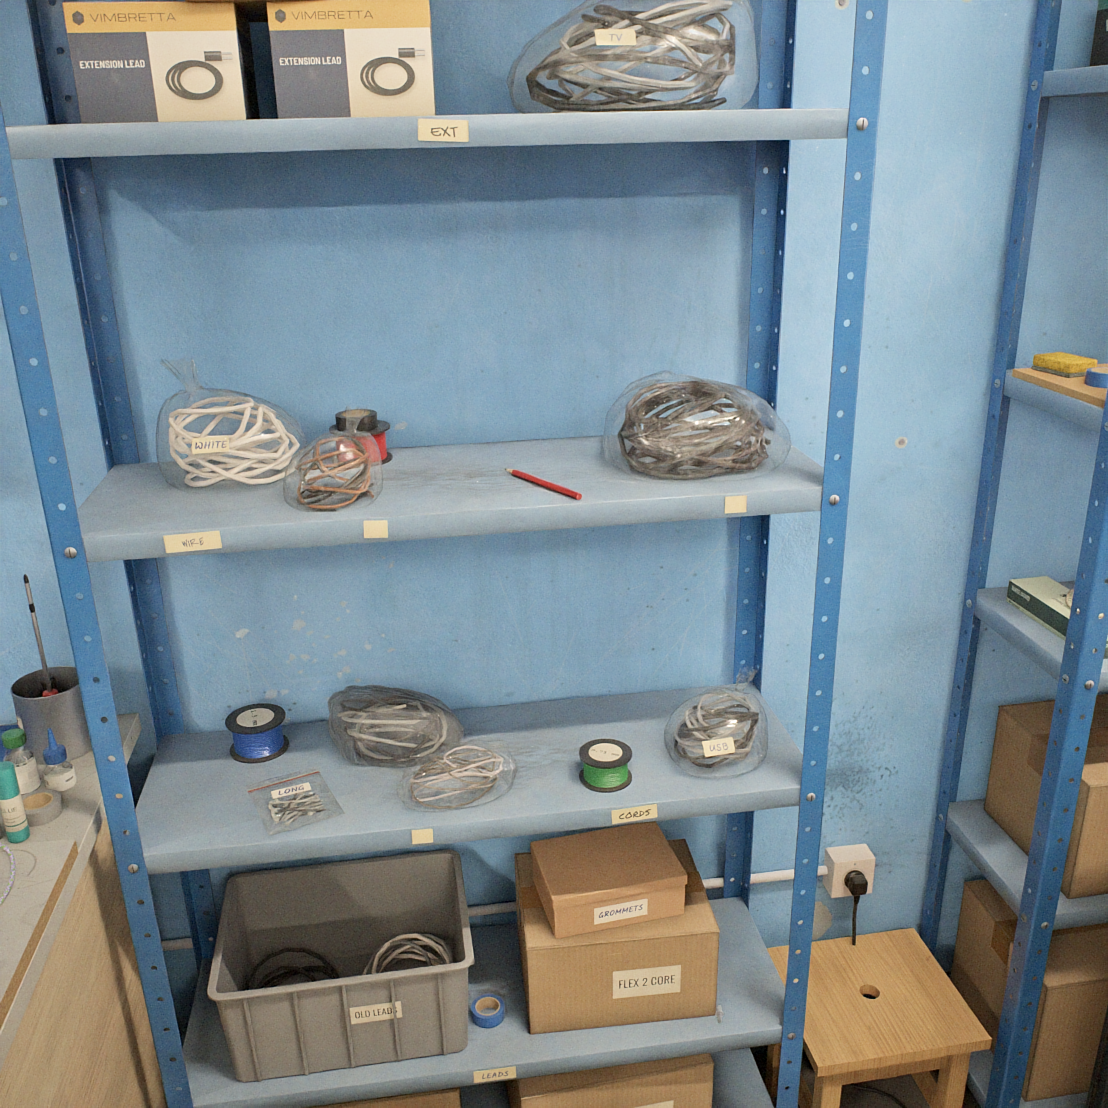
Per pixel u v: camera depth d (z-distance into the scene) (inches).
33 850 47.31
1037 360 58.75
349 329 56.27
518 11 52.06
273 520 46.99
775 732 60.83
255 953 66.74
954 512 65.42
